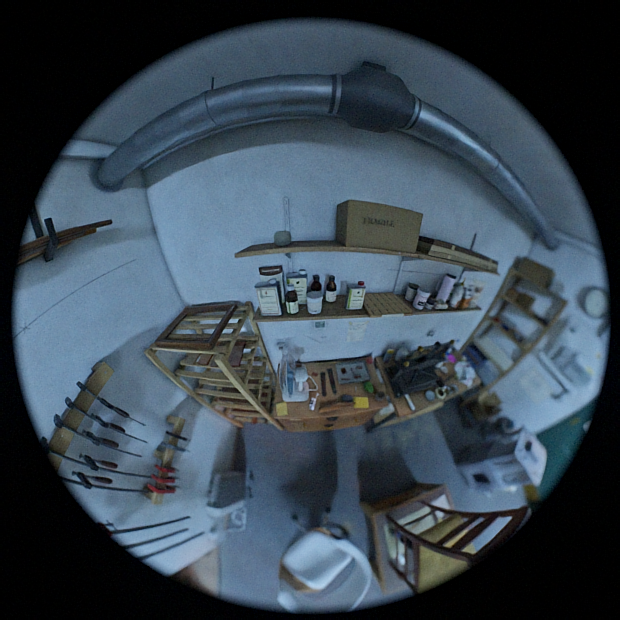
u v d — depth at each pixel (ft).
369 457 3.598
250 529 1.505
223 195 1.635
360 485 2.820
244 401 3.334
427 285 2.825
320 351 3.975
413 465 2.989
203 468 2.052
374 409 2.930
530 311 1.895
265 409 3.041
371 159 1.406
